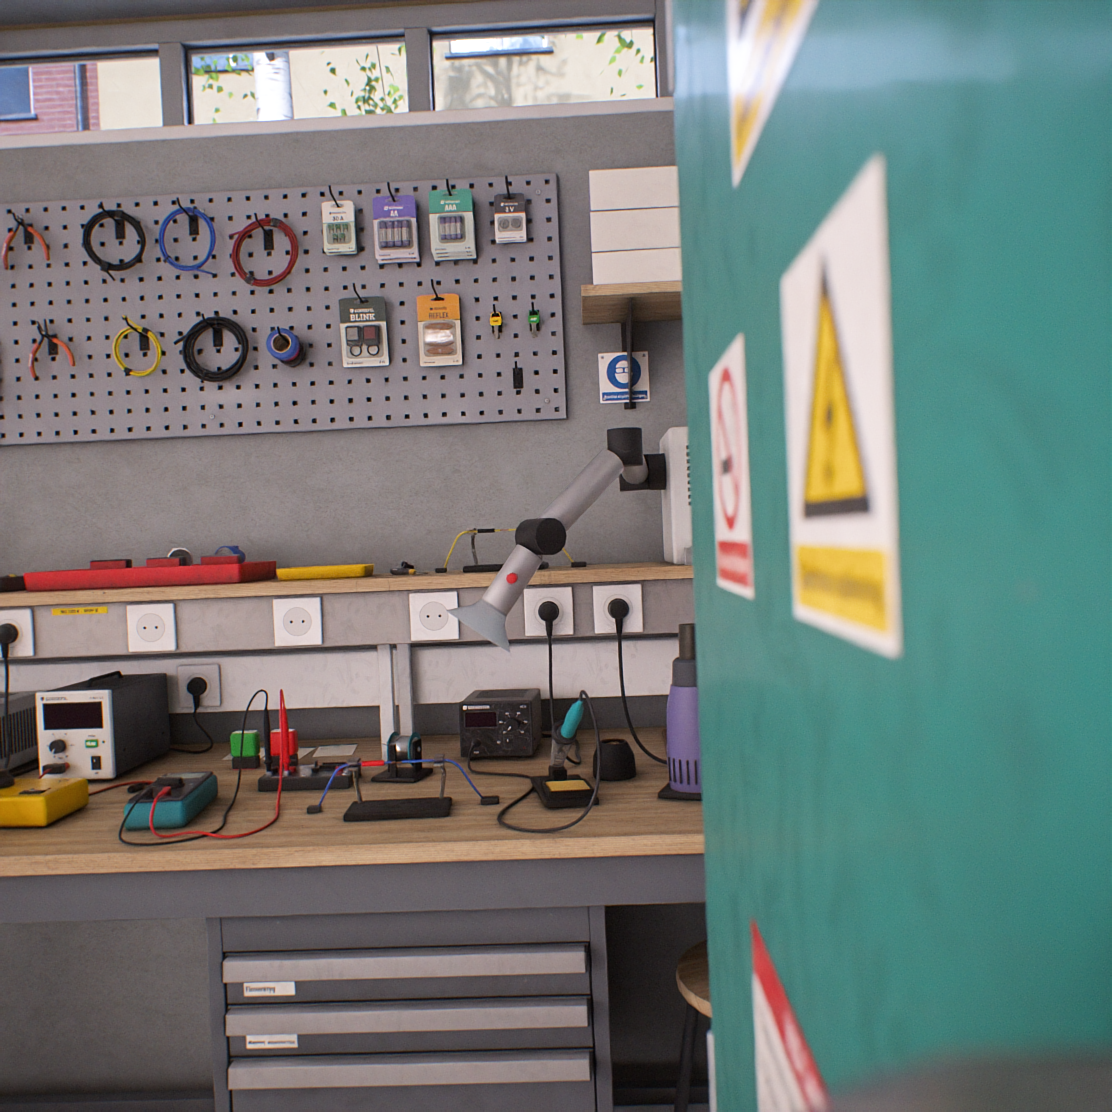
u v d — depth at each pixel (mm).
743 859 440
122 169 2079
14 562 2104
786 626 320
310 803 1560
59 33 2243
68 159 2082
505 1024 1358
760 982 404
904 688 201
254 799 1599
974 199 156
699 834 1319
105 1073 2121
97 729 1758
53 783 1558
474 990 1385
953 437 169
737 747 444
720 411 450
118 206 2081
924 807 192
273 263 2055
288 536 2084
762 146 326
